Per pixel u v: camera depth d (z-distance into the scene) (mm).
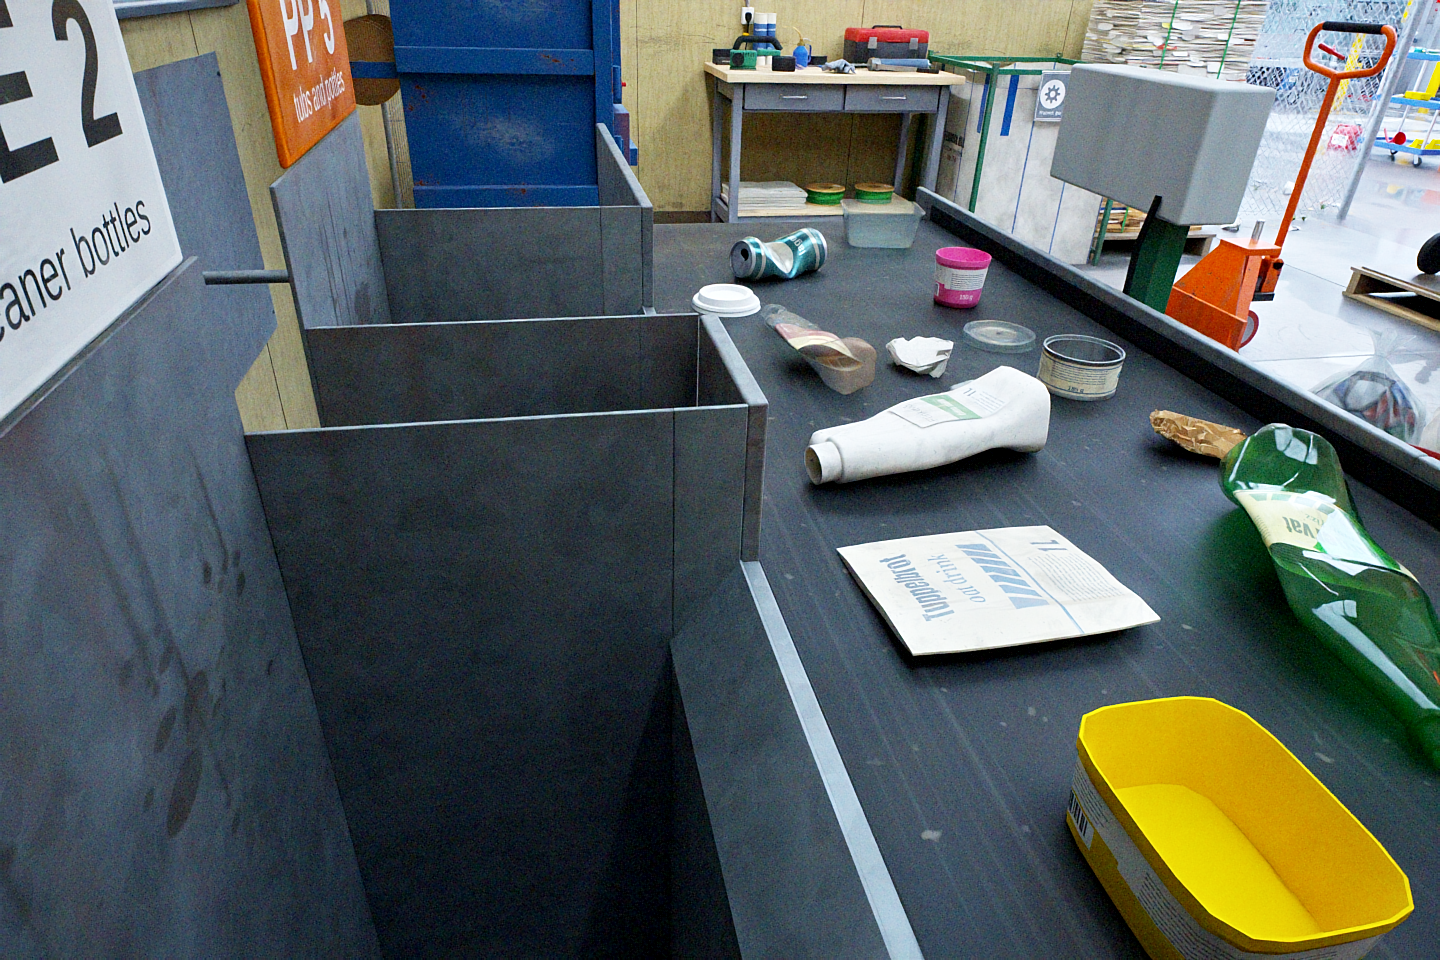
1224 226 5594
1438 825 486
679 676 602
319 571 551
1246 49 4538
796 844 440
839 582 665
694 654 600
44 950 280
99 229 341
